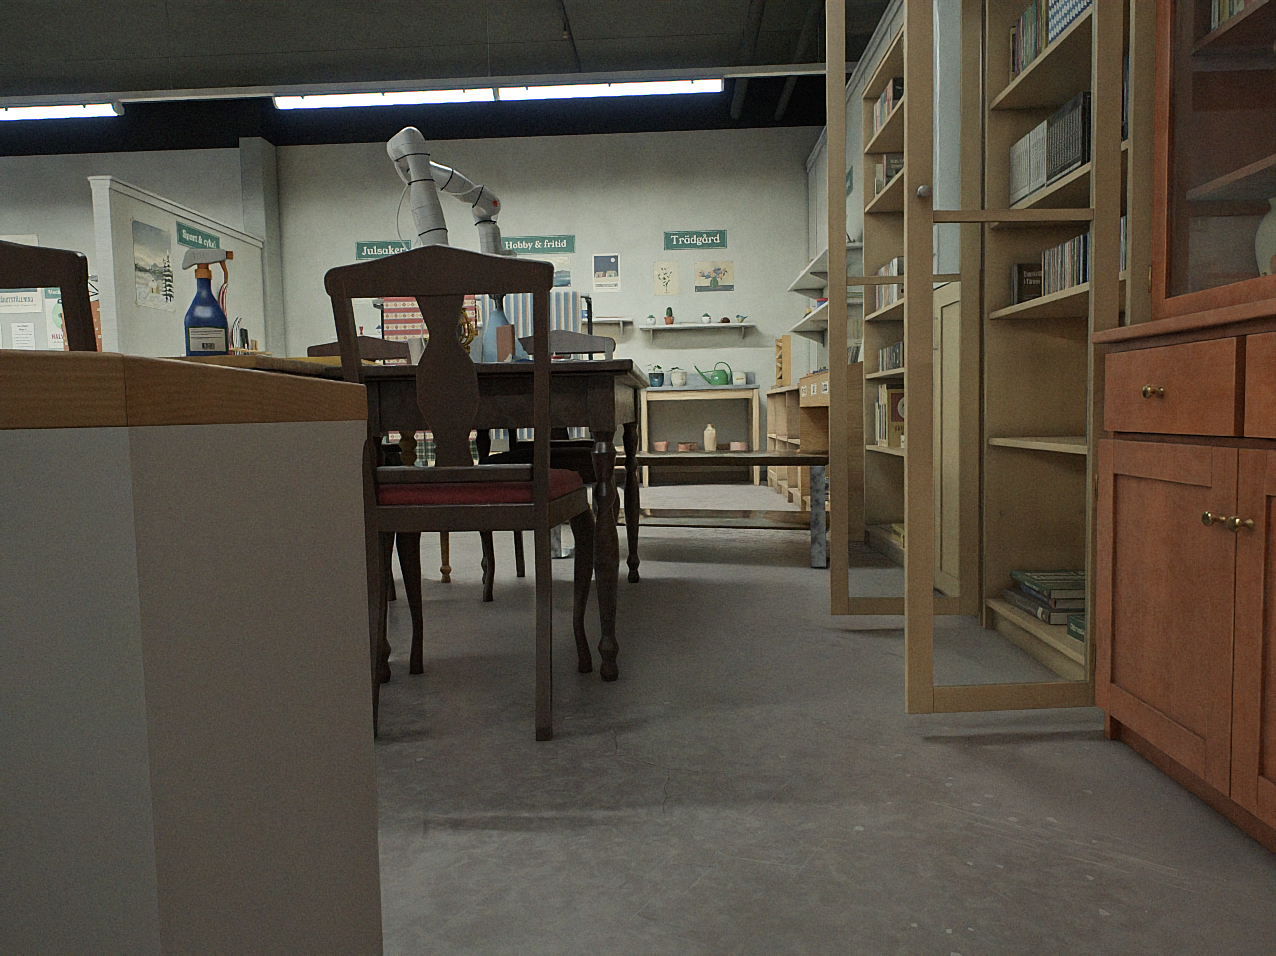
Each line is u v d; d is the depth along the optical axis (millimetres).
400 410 2134
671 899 1187
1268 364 1202
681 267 8080
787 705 1954
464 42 7055
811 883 1219
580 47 7202
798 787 1529
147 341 6206
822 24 6874
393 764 1672
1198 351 1362
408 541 2224
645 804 1477
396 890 1225
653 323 7982
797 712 1907
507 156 8083
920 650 1751
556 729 1838
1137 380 1544
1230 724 1301
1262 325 1242
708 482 8104
